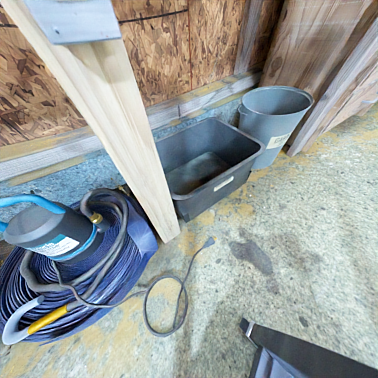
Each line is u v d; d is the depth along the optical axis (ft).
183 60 2.612
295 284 1.868
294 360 0.778
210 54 2.821
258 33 3.161
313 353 0.700
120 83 0.722
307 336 1.636
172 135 2.499
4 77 1.809
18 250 2.125
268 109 2.902
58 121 2.199
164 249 2.176
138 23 2.081
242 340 1.621
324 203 2.488
